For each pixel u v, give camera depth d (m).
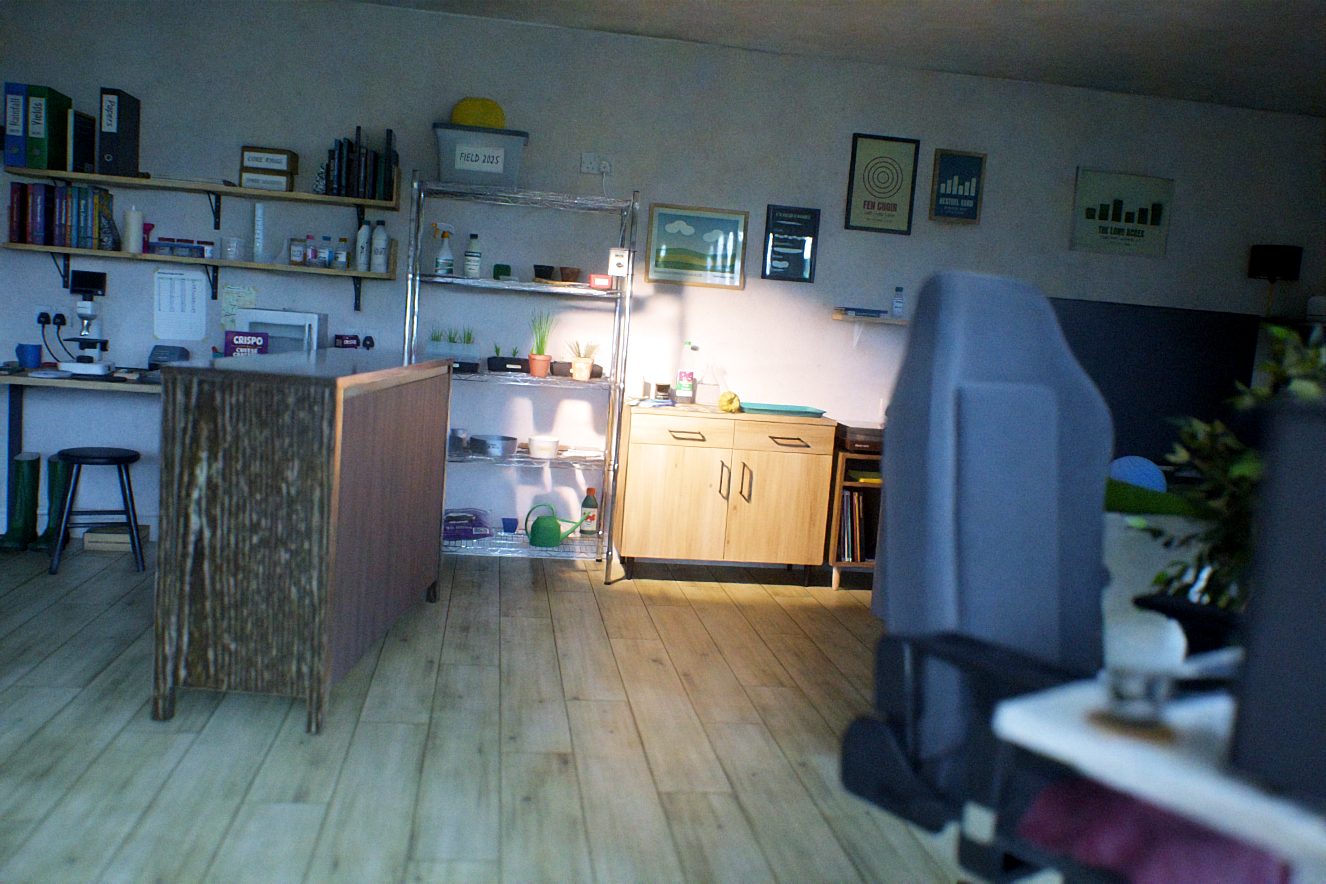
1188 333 5.348
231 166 4.842
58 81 4.703
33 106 4.435
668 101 5.085
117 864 2.239
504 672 3.577
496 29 4.939
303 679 2.937
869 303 5.333
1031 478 2.009
